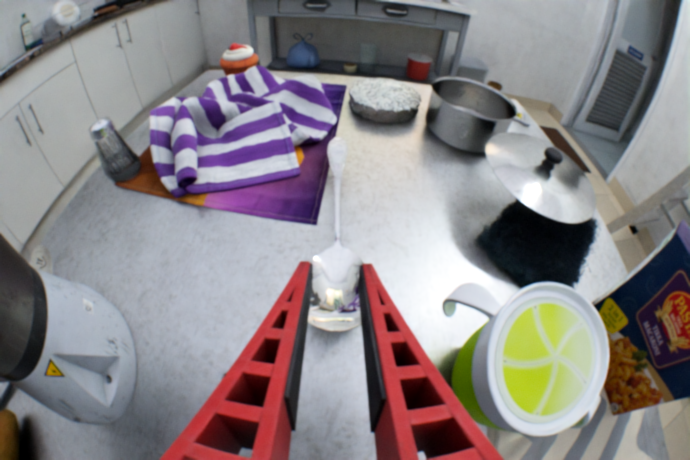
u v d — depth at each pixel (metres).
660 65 1.403
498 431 0.090
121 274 0.170
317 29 1.984
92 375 0.074
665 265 0.072
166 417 0.089
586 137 1.818
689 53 0.478
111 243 0.191
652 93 1.609
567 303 0.104
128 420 0.074
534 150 0.231
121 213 0.221
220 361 0.135
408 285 0.193
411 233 0.234
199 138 0.306
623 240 0.933
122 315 0.142
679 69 0.596
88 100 1.012
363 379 0.135
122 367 0.098
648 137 0.936
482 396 0.078
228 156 0.286
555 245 0.206
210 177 0.263
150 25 1.388
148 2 1.267
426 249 0.220
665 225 0.703
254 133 0.310
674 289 0.057
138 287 0.165
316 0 1.446
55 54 0.720
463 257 0.212
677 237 0.066
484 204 0.263
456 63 1.592
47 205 0.754
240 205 0.248
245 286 0.184
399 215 0.250
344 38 2.013
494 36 1.819
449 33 1.873
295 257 0.209
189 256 0.198
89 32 0.909
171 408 0.097
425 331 0.162
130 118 1.377
